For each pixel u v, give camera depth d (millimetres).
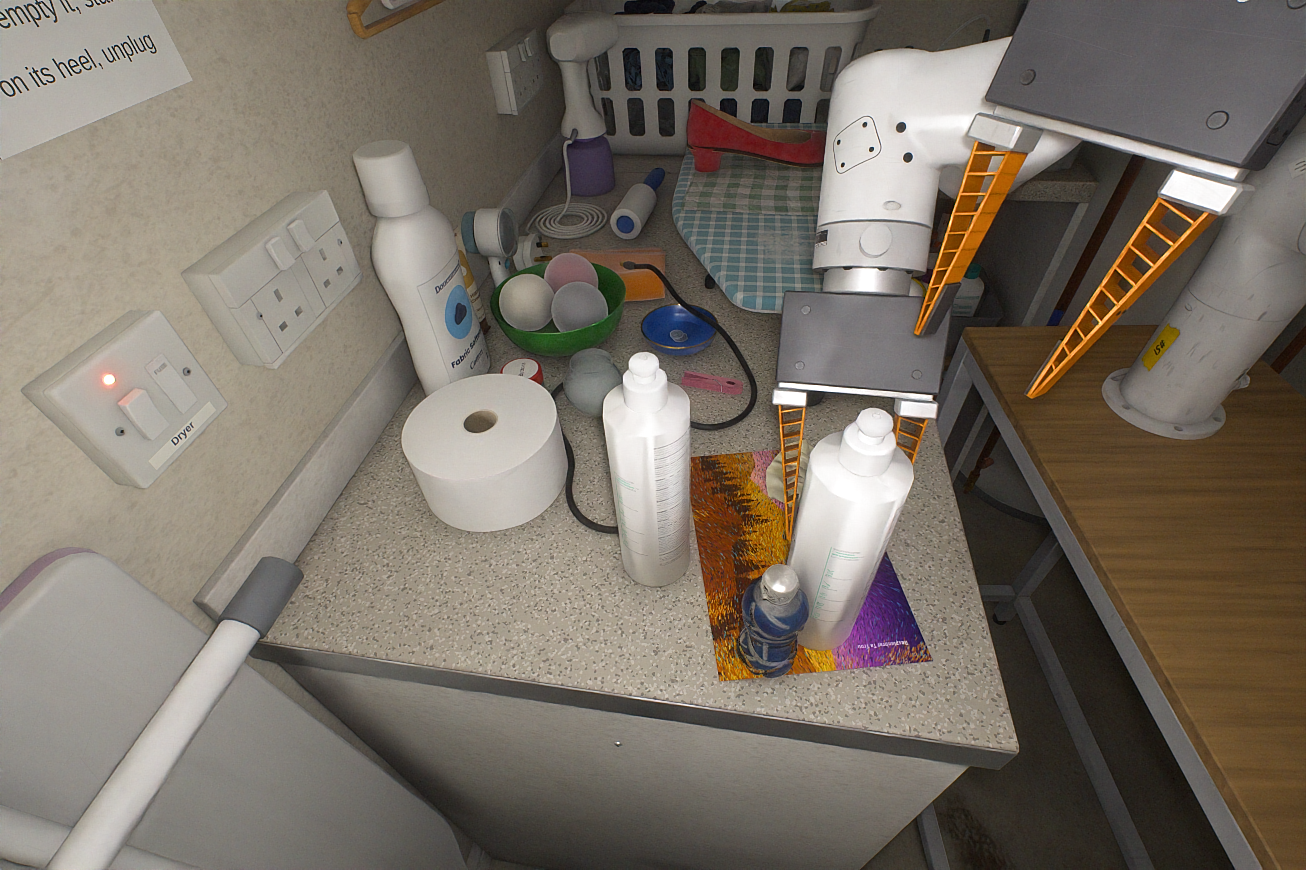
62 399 342
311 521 572
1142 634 538
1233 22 219
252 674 478
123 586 378
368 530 579
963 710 440
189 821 429
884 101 364
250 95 479
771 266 729
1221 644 528
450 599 522
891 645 477
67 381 345
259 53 484
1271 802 442
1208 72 227
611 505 589
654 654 480
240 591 330
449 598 523
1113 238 1156
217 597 473
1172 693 505
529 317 720
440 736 618
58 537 368
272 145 505
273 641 501
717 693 456
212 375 466
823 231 401
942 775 476
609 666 474
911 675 460
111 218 383
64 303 361
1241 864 444
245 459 504
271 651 510
